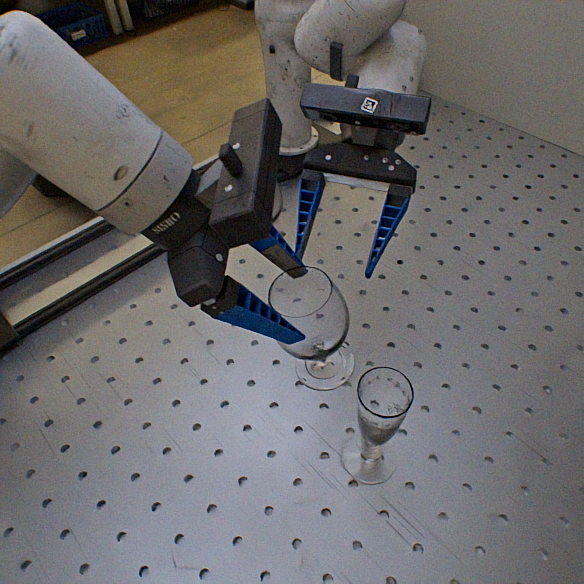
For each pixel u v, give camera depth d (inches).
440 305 31.57
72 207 89.38
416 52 20.99
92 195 11.99
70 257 35.84
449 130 44.72
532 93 41.53
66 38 136.37
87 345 30.62
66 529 23.62
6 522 23.89
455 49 44.50
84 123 10.94
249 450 25.77
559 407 26.65
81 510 24.12
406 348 29.53
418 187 39.52
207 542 22.95
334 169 20.48
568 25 36.68
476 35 42.33
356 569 21.97
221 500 24.17
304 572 21.98
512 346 29.32
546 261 33.70
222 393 28.04
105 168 11.51
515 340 29.59
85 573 22.72
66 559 22.71
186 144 101.41
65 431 26.89
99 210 12.65
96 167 11.44
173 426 26.83
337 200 38.86
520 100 42.64
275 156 13.15
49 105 10.48
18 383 29.01
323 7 19.51
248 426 26.94
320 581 21.72
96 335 31.10
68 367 29.61
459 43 43.89
